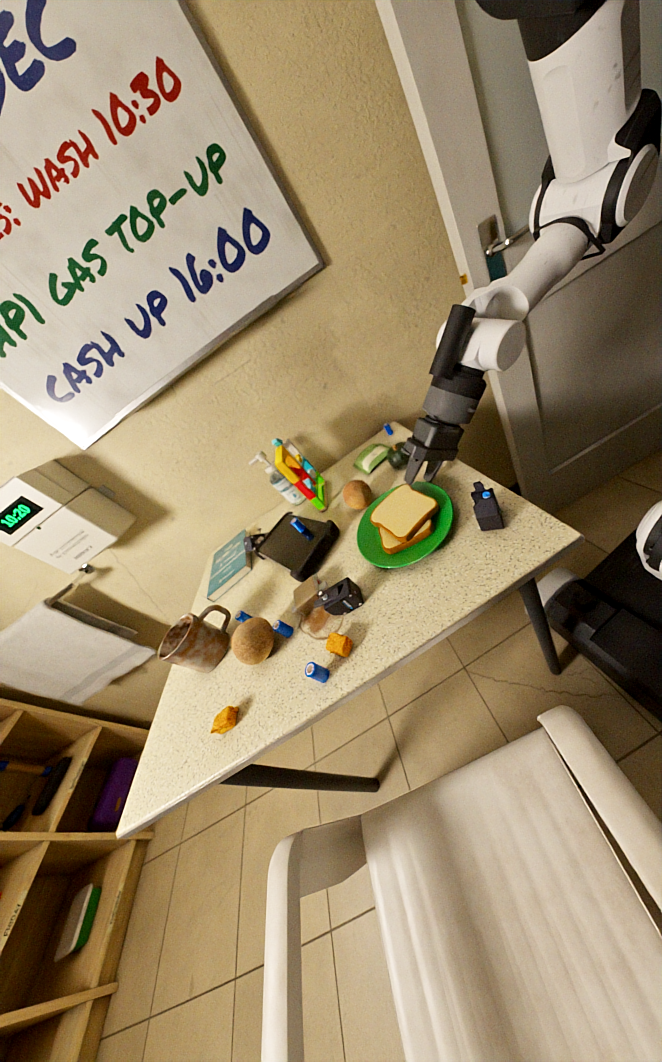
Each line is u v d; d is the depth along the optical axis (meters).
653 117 0.270
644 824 0.215
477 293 0.389
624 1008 0.231
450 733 0.754
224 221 0.529
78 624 0.757
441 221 0.649
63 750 1.028
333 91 0.497
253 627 0.410
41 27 0.365
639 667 0.536
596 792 0.241
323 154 0.535
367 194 0.585
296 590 0.466
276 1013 0.233
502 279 0.372
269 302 0.572
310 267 0.606
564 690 0.694
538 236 0.407
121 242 0.500
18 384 0.546
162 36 0.404
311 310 0.657
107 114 0.424
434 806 0.408
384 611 0.376
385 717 0.869
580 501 1.046
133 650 0.860
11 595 0.753
